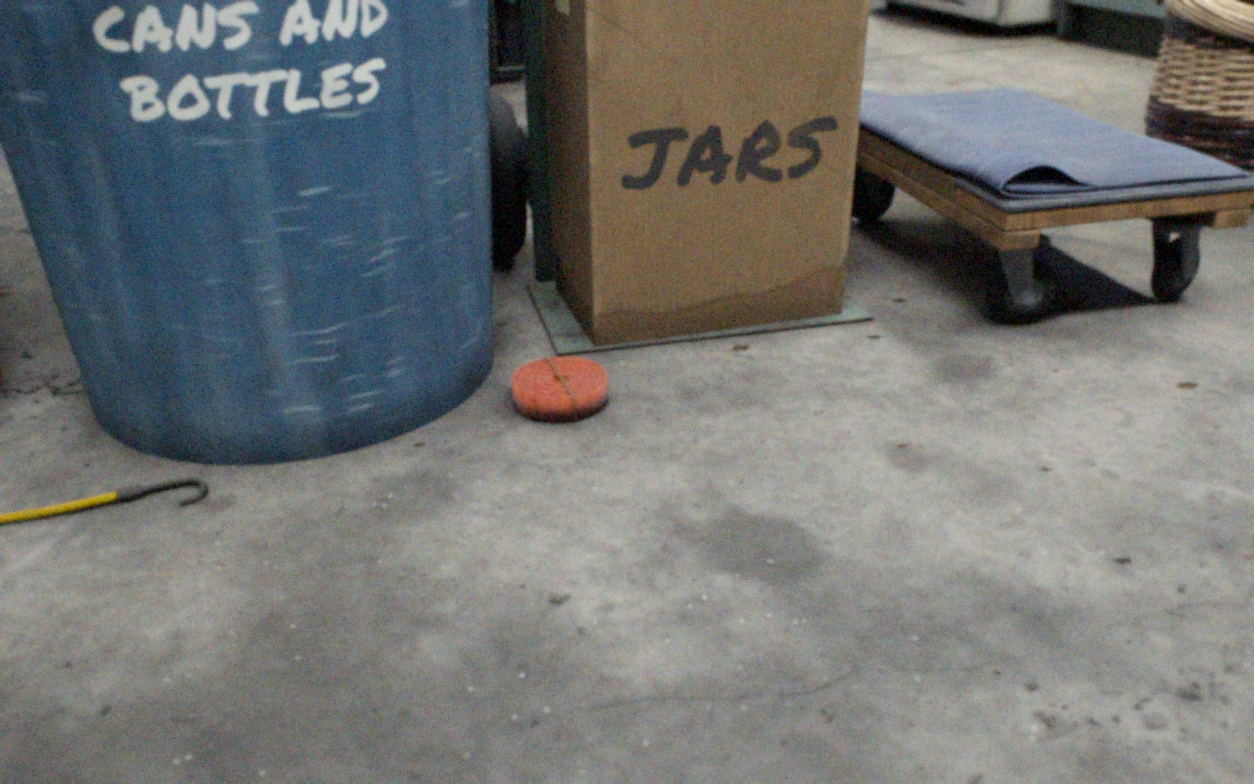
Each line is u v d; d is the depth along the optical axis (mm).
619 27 954
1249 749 607
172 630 718
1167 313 1157
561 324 1148
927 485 860
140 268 823
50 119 781
